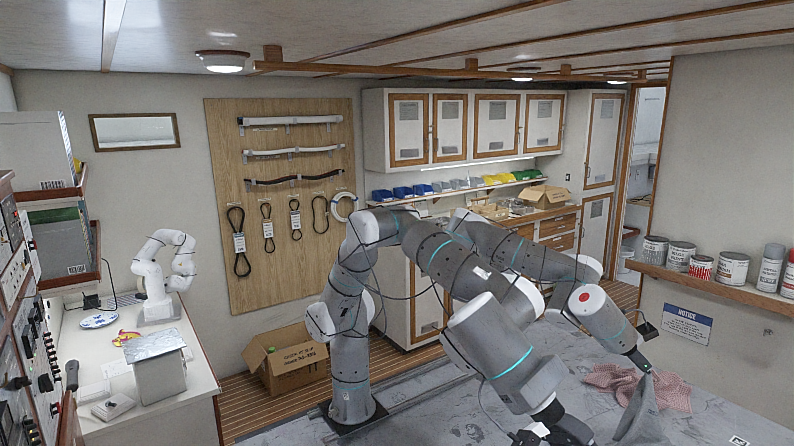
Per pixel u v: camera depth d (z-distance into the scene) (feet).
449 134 10.825
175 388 5.273
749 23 3.987
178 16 3.292
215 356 9.692
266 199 9.551
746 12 3.496
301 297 10.544
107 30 3.626
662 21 3.653
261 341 9.805
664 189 7.007
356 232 3.441
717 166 6.345
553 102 12.796
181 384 5.311
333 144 10.057
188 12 3.165
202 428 5.435
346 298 3.940
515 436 2.310
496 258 4.332
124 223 8.166
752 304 5.673
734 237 6.311
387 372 9.999
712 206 6.481
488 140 11.626
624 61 7.335
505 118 11.794
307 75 9.202
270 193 9.575
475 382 5.376
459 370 5.627
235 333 9.843
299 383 9.510
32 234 5.087
